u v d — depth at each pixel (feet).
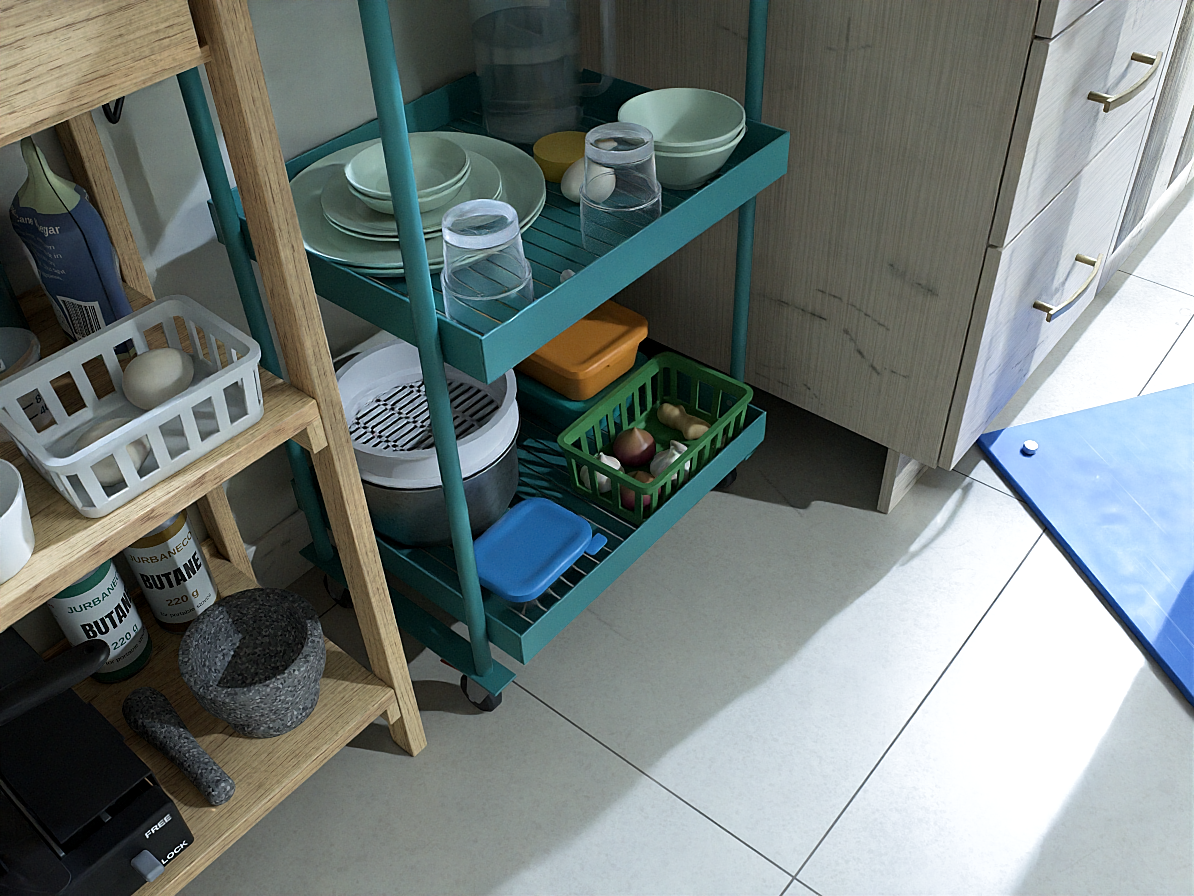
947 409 3.967
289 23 3.273
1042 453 4.641
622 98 3.778
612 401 4.096
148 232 3.197
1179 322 5.377
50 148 2.859
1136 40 3.738
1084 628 3.987
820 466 4.692
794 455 4.750
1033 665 3.875
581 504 4.016
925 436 4.105
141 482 2.392
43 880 2.698
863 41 3.398
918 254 3.692
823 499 4.542
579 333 4.162
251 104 2.157
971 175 3.403
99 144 2.841
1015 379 4.358
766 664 3.928
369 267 2.985
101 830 2.808
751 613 4.106
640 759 3.656
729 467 4.110
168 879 2.970
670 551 4.357
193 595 3.527
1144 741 3.620
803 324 4.209
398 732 3.647
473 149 3.522
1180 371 5.087
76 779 2.893
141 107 3.015
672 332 4.731
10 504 2.329
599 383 4.139
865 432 4.298
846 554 4.309
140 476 2.442
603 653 3.993
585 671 3.935
